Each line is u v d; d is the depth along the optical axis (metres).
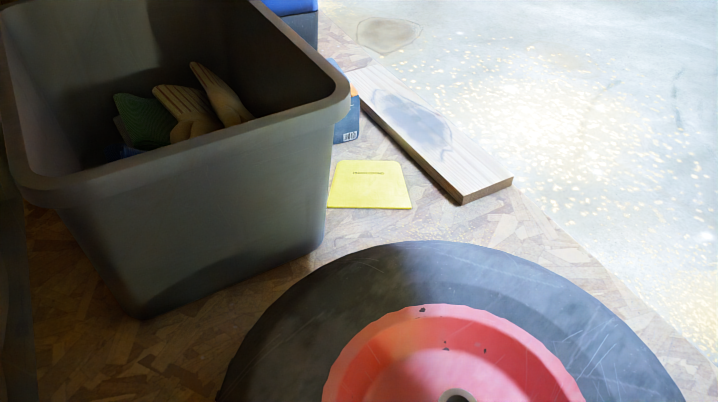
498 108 1.274
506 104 1.287
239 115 0.632
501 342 0.469
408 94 0.872
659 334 0.559
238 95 0.801
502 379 0.465
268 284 0.602
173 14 0.731
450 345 0.483
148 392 0.505
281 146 0.494
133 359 0.531
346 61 0.991
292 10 0.843
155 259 0.507
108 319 0.565
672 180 1.082
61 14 0.663
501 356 0.469
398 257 0.505
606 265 0.912
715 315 0.838
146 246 0.490
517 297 0.479
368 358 0.459
